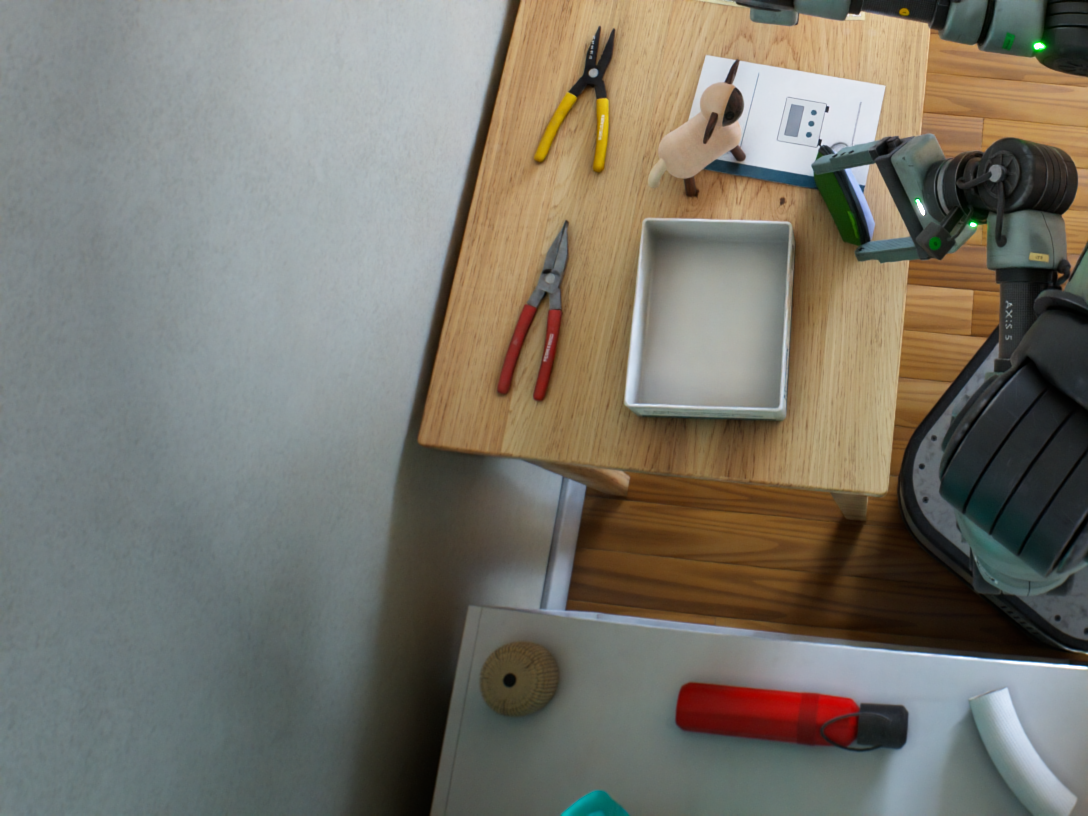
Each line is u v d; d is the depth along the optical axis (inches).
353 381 42.74
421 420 49.35
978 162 42.10
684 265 50.35
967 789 47.75
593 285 50.03
